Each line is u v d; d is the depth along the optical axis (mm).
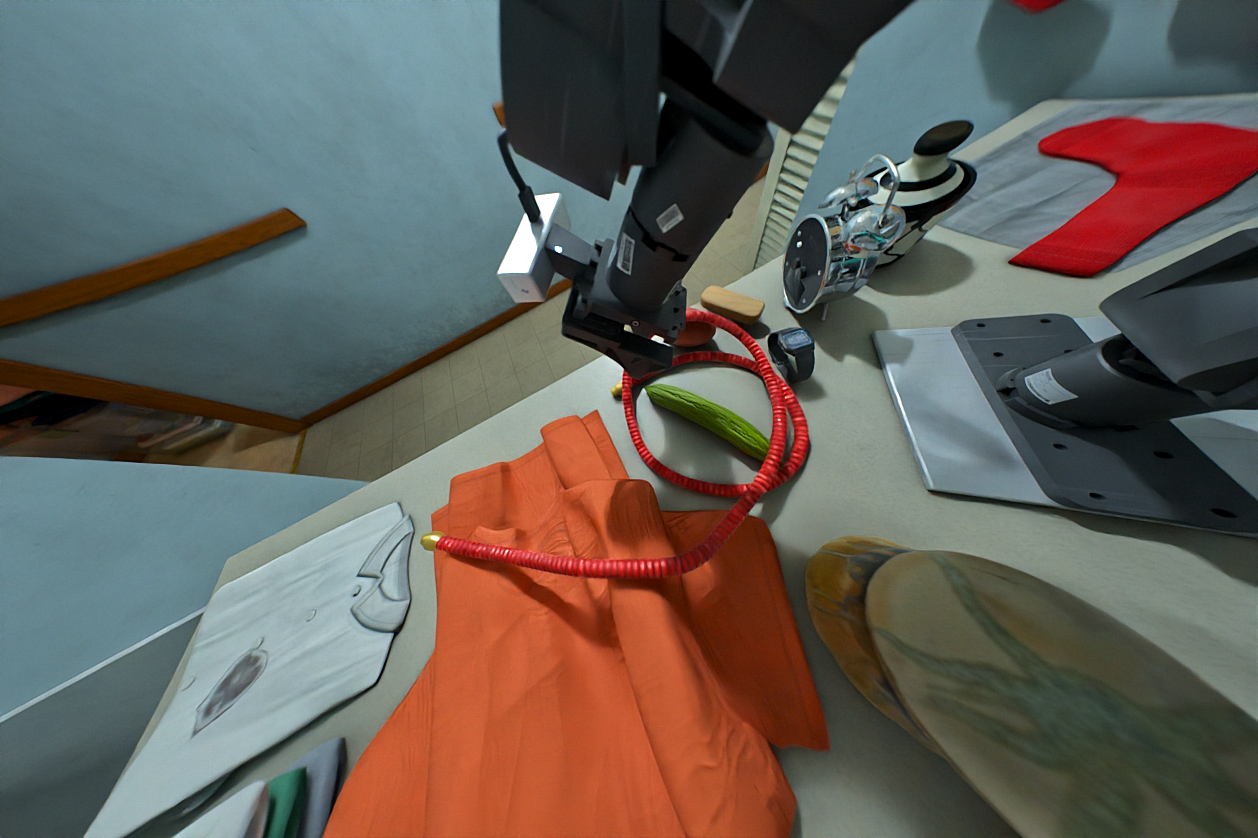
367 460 1703
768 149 125
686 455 344
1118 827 126
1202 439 253
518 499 361
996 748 136
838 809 213
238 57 955
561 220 205
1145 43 409
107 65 926
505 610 277
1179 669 141
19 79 922
